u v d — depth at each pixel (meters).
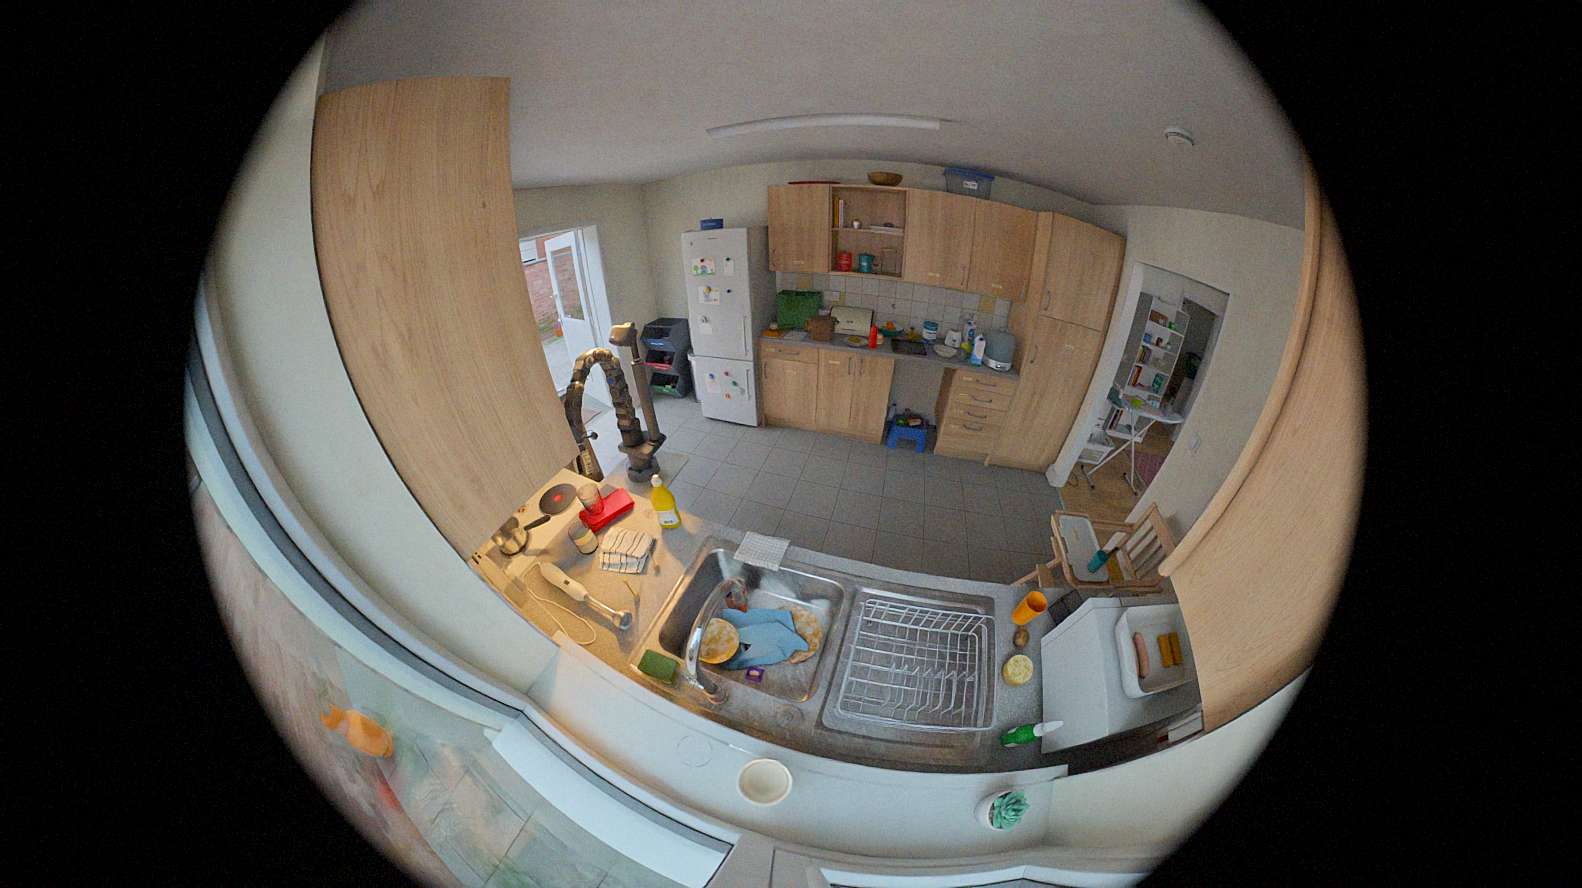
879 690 0.599
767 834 0.243
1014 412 2.212
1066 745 0.274
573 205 2.129
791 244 2.431
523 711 0.342
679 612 0.829
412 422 0.267
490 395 0.392
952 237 1.979
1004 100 0.640
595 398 3.738
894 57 0.566
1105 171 0.827
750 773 0.345
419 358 0.267
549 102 0.623
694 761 0.365
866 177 2.203
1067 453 2.084
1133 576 0.851
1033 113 0.645
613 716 0.419
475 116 0.208
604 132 1.091
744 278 2.390
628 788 0.272
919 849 0.179
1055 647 0.514
